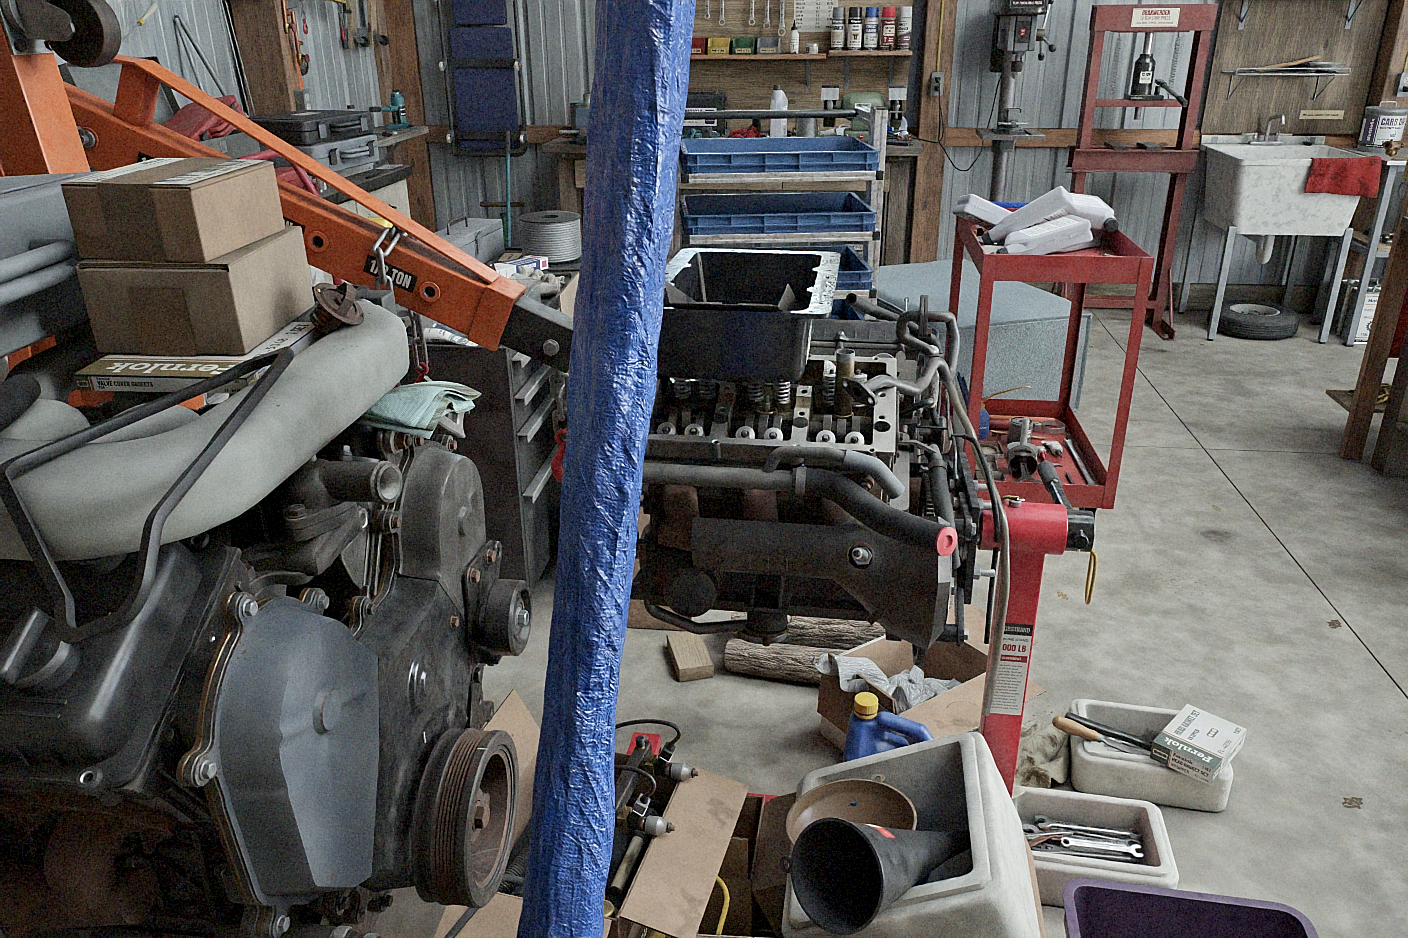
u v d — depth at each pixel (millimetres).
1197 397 4327
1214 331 5028
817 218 3237
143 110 1624
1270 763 2237
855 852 1429
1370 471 3631
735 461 1418
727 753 2278
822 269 1566
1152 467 3674
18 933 798
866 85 5279
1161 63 5132
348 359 902
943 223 5556
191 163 943
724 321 1336
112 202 864
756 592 1534
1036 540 1537
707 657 2549
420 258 1654
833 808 1635
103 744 721
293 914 938
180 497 678
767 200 3576
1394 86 4894
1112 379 4542
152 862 939
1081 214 3199
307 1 4716
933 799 1692
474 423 2556
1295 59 5010
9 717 709
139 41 3600
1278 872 1956
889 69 5233
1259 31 4981
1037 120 5303
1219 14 5019
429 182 5759
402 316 2701
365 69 5322
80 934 1028
